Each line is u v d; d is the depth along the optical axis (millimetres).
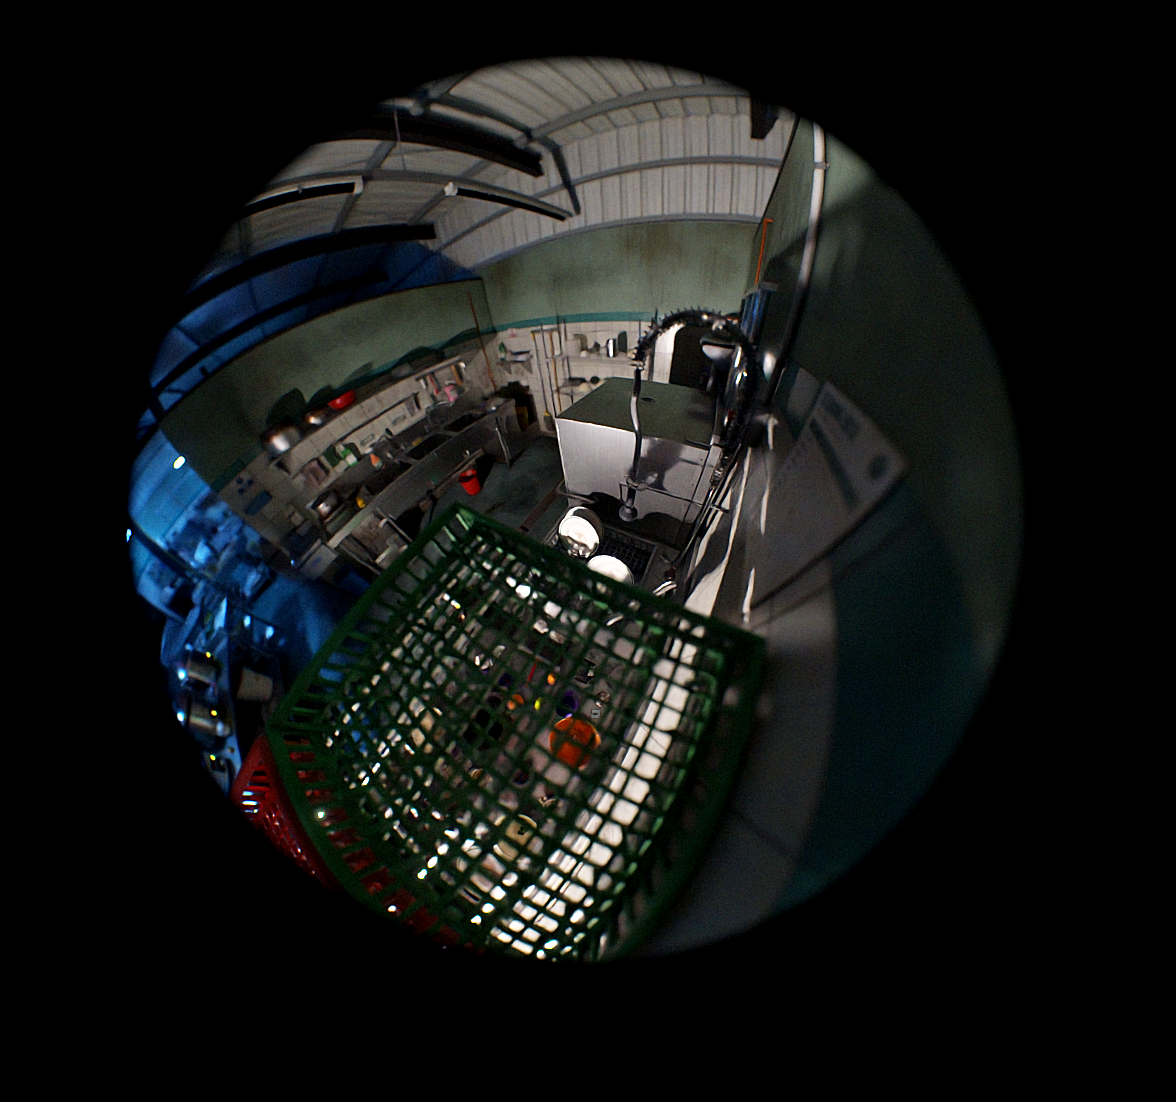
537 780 166
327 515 1480
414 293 1590
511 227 1547
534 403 3293
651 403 964
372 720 202
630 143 659
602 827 133
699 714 214
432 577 315
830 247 133
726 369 1076
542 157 894
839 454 156
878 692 55
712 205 869
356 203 702
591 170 929
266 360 788
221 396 567
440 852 102
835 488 156
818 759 65
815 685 105
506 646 297
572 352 2321
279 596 1894
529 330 2448
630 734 512
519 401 3391
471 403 2834
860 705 62
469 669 794
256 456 950
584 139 701
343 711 201
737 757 119
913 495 70
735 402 563
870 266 76
